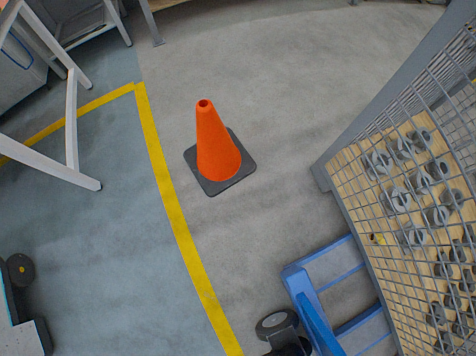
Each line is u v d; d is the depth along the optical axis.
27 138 1.042
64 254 0.839
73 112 0.848
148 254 0.859
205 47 1.221
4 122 1.094
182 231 0.892
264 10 1.359
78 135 1.038
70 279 0.803
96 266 0.832
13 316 0.542
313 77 1.149
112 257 0.848
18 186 0.942
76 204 0.919
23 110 1.117
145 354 0.714
